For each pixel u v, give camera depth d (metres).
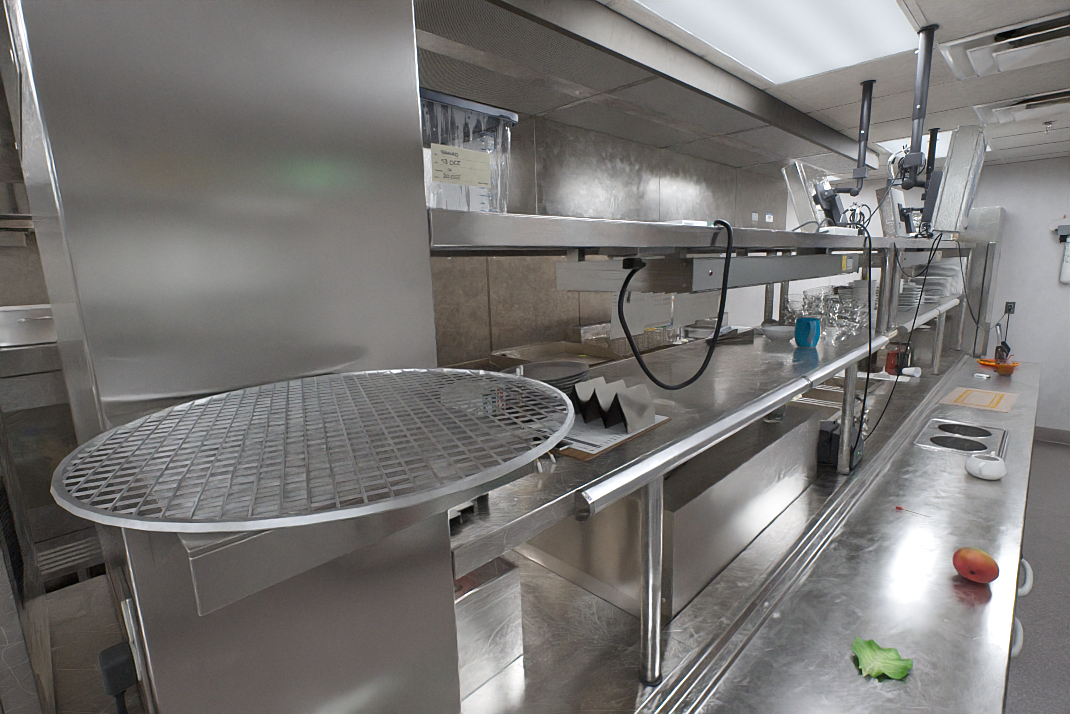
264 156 0.433
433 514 0.267
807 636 1.264
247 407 0.376
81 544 1.905
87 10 0.347
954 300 3.677
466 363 4.155
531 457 0.261
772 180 4.280
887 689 1.103
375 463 0.269
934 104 2.756
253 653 0.472
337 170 0.477
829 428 2.195
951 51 2.019
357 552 0.536
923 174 5.148
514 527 0.701
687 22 1.707
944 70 2.242
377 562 0.554
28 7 0.327
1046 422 4.792
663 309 1.983
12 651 0.431
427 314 0.564
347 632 0.538
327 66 0.461
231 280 0.425
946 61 2.126
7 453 0.627
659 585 1.037
